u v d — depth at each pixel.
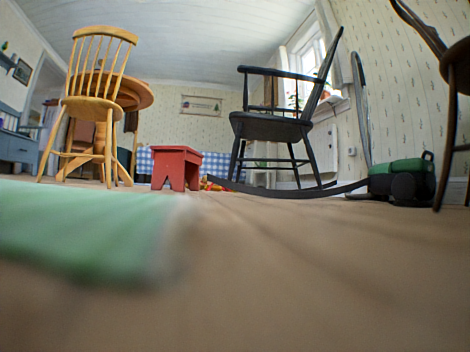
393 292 0.071
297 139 1.286
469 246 0.095
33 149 1.680
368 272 0.101
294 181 2.285
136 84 1.224
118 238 0.134
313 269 0.114
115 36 0.769
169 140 3.775
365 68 1.200
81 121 2.176
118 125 3.525
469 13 0.280
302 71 2.386
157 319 0.059
